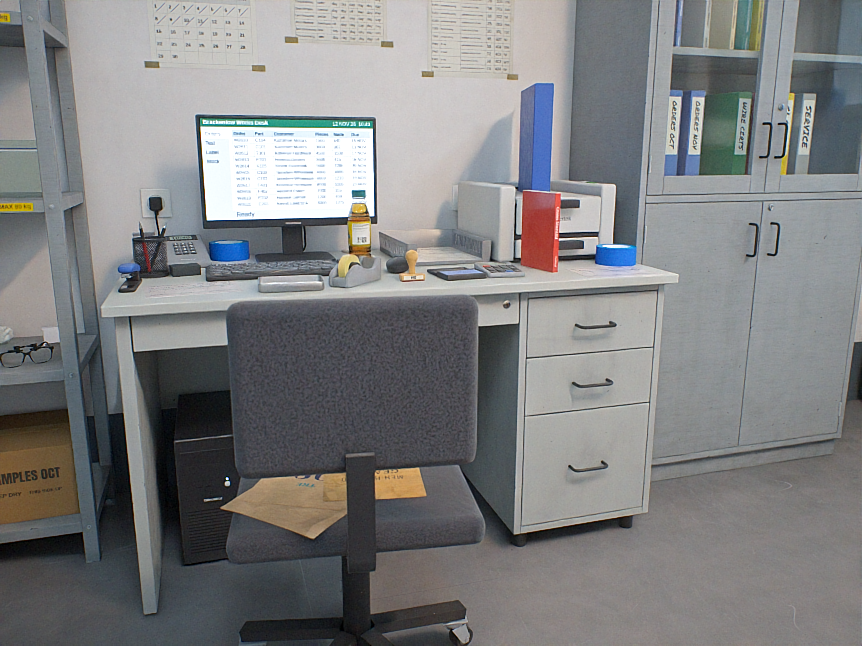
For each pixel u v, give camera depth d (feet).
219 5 6.888
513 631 5.429
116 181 6.952
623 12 7.064
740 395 7.922
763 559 6.393
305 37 7.180
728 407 7.907
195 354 7.264
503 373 6.393
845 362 8.281
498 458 6.645
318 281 5.727
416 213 7.916
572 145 8.212
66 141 6.618
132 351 5.119
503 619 5.568
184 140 7.054
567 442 6.374
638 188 7.016
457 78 7.731
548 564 6.309
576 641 5.320
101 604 5.741
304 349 3.493
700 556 6.439
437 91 7.696
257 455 3.573
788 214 7.590
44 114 5.483
